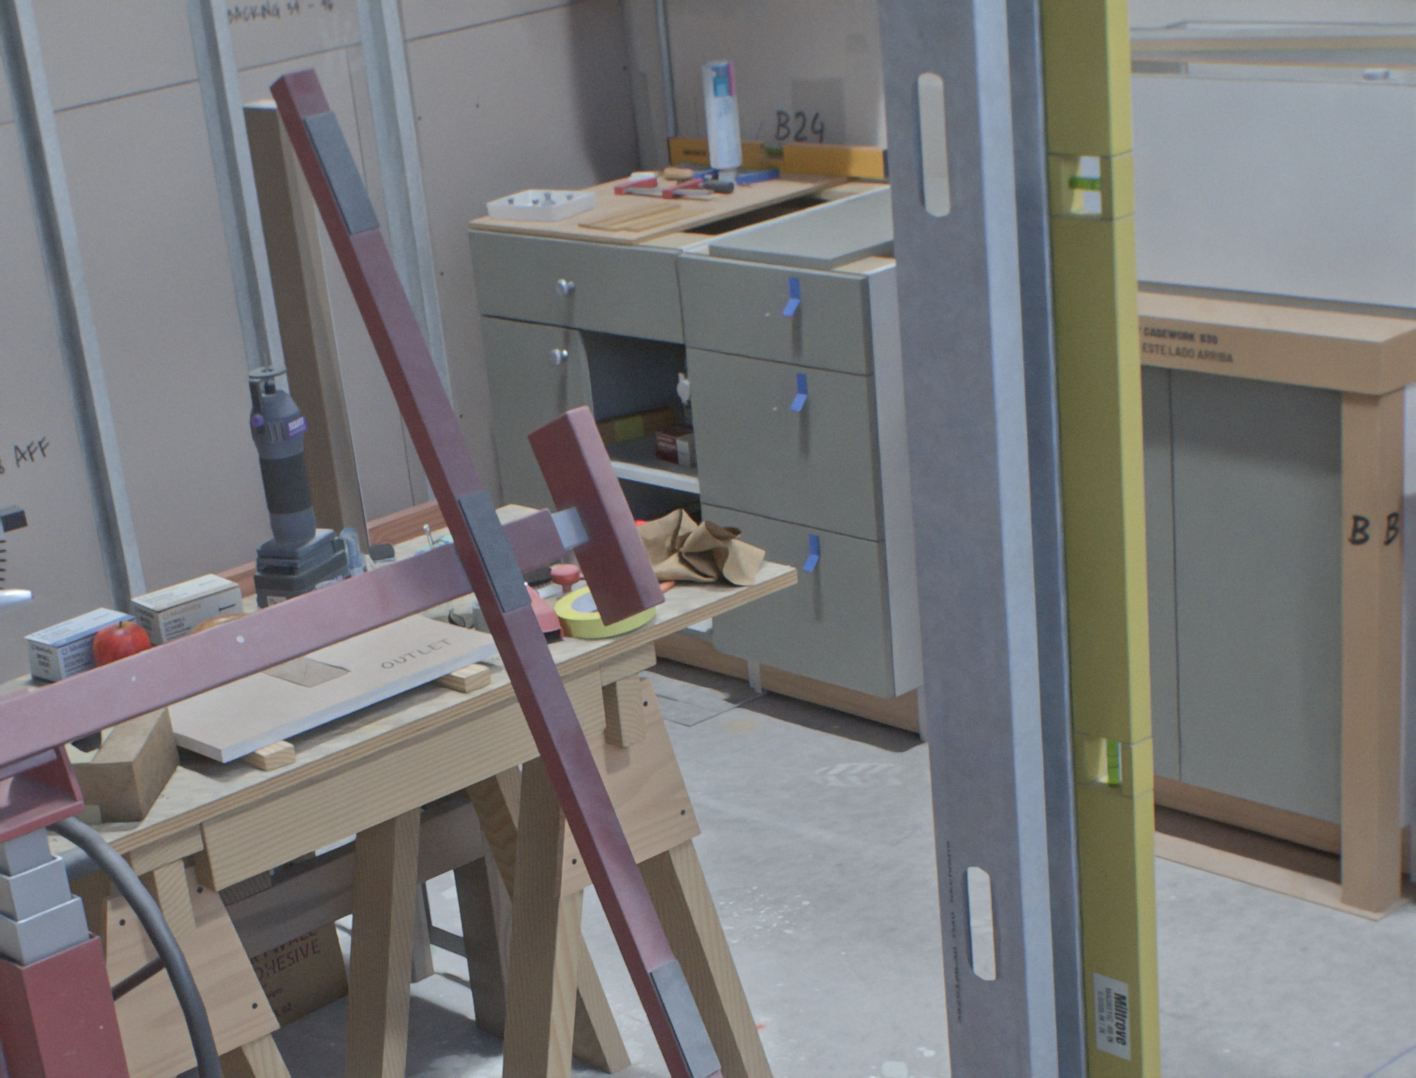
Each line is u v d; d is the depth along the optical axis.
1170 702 4.301
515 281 5.264
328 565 3.452
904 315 1.981
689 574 3.317
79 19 5.016
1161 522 4.183
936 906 4.318
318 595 2.165
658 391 5.722
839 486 4.744
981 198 1.884
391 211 5.563
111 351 5.235
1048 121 1.896
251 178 5.229
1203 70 4.441
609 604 2.331
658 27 5.585
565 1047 3.390
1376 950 3.998
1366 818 4.046
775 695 5.263
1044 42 1.874
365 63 5.428
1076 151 1.887
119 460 5.202
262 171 3.809
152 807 2.876
